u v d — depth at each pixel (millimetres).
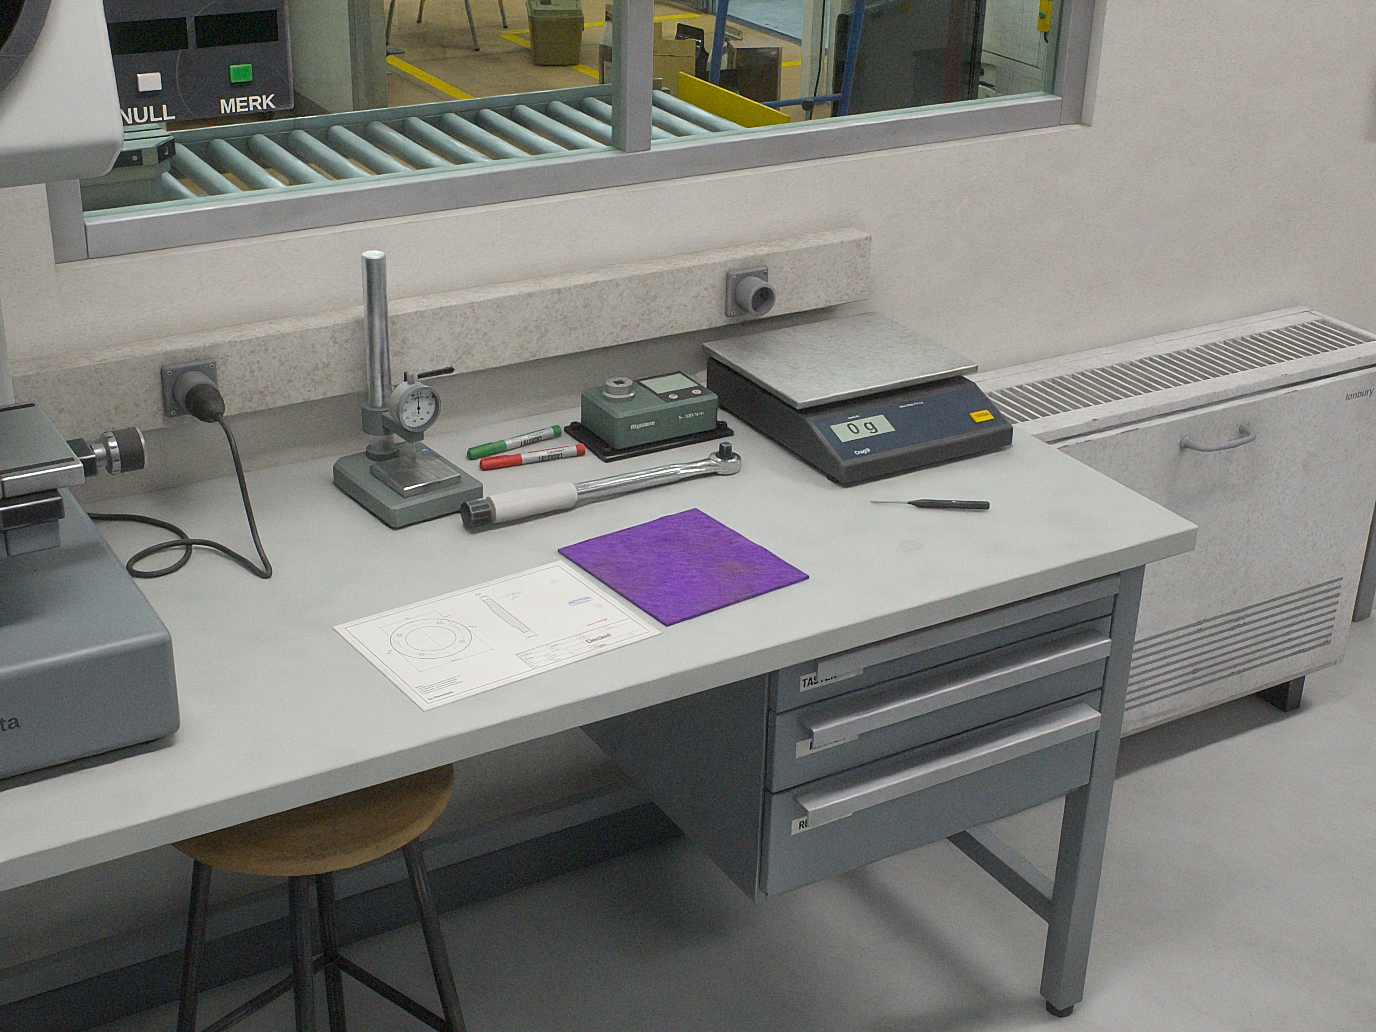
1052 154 2977
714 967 2837
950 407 2582
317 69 7007
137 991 2698
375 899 2856
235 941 2752
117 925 2639
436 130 4429
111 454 1875
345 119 4470
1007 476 2517
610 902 2971
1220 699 3326
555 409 2682
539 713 1964
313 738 1902
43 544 1789
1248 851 3138
